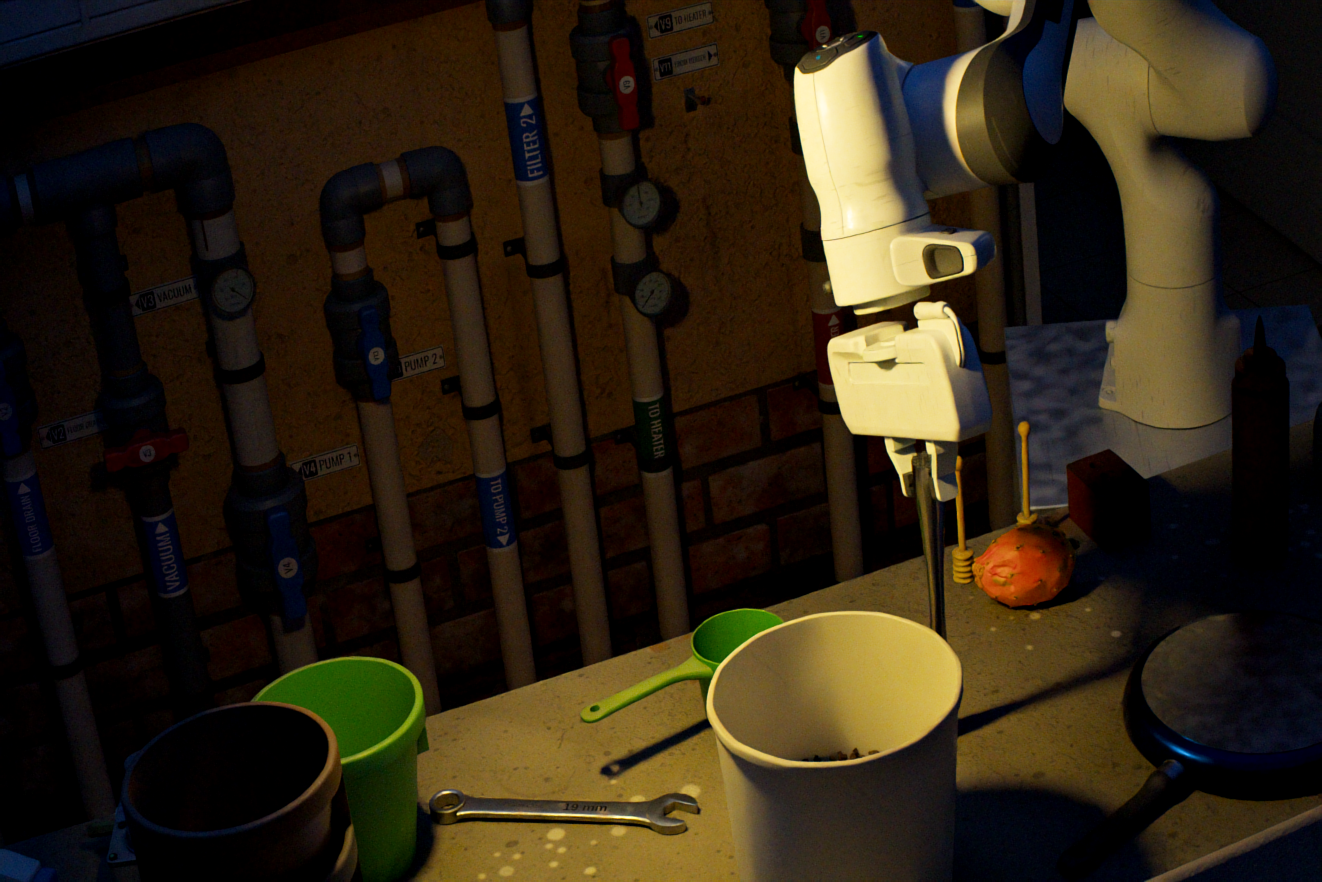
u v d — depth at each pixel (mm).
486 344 3331
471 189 3361
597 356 3497
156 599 3486
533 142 3226
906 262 1645
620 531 3612
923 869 1559
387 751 1714
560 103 3342
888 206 1649
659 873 1725
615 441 3549
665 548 3501
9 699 3493
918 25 3415
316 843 1473
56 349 3314
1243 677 1705
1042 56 1654
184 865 1454
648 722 1906
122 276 3183
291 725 1541
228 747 1561
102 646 3495
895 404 1695
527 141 3224
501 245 3401
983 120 1631
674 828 1761
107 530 3429
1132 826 1623
